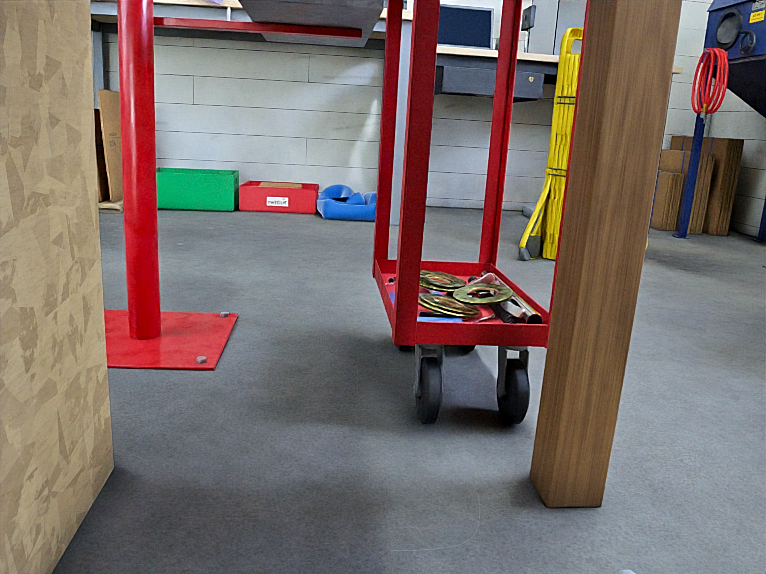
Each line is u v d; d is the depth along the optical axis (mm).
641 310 1627
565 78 2080
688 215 2903
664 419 990
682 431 952
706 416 1009
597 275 666
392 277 1250
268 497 727
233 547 636
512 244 2480
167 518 675
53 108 556
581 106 675
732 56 2541
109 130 2676
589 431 714
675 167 3198
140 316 1177
